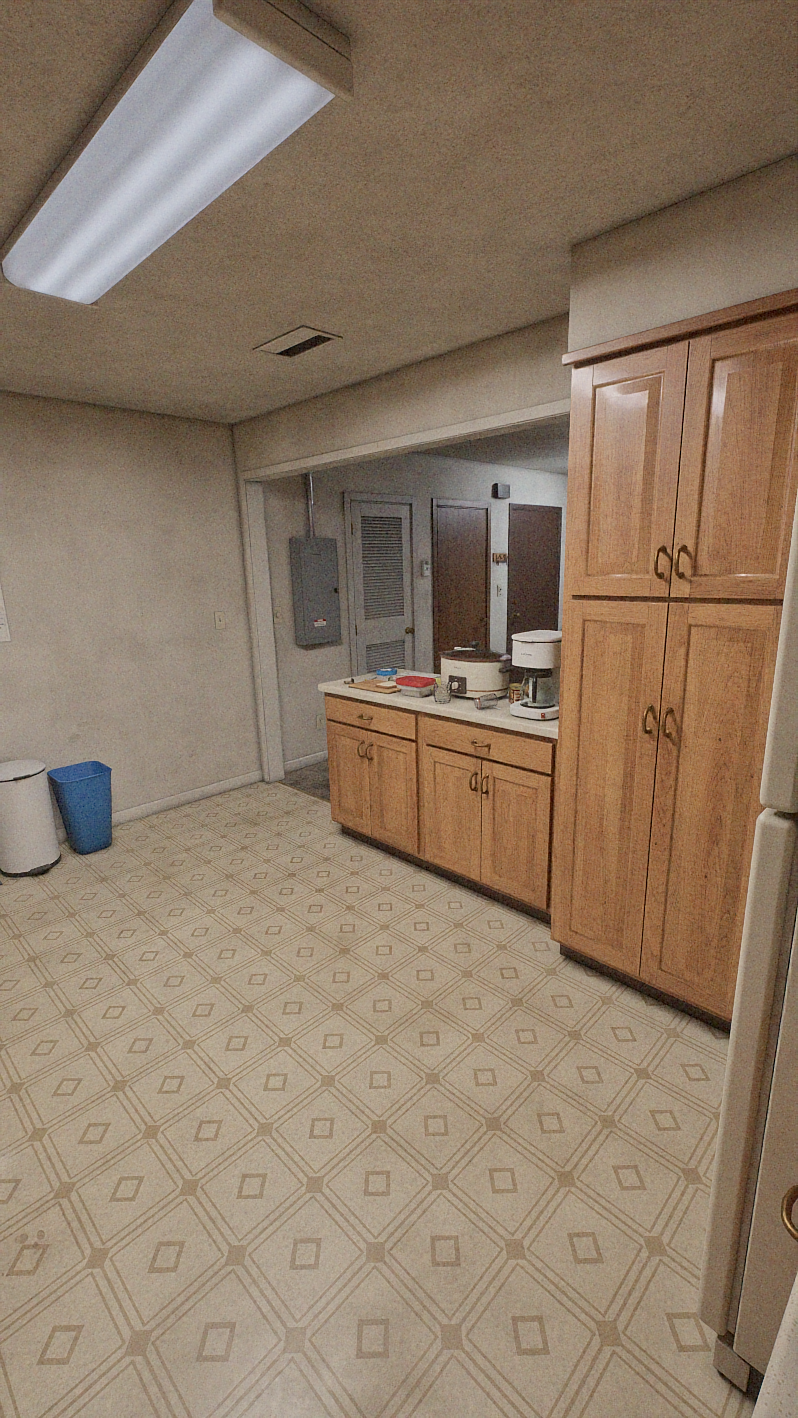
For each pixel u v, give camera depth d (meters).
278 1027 2.111
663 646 1.840
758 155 1.413
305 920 2.740
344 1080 1.887
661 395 1.719
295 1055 1.989
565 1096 1.809
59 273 1.704
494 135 1.320
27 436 3.178
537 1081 1.864
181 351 2.587
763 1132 1.035
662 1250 1.402
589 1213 1.486
